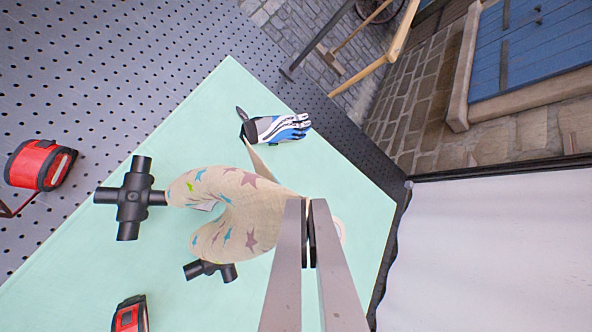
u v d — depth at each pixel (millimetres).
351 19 2344
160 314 428
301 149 670
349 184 753
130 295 409
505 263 568
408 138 1509
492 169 680
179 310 445
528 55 1069
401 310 678
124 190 361
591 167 530
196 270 400
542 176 616
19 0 396
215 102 553
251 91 612
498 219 624
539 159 600
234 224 205
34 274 352
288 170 634
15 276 342
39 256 358
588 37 898
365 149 828
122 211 356
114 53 458
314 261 73
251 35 643
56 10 421
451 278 637
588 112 811
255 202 142
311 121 710
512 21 1297
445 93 1493
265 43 665
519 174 660
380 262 770
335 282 55
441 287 632
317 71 1955
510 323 491
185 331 444
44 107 390
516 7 1343
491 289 556
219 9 603
